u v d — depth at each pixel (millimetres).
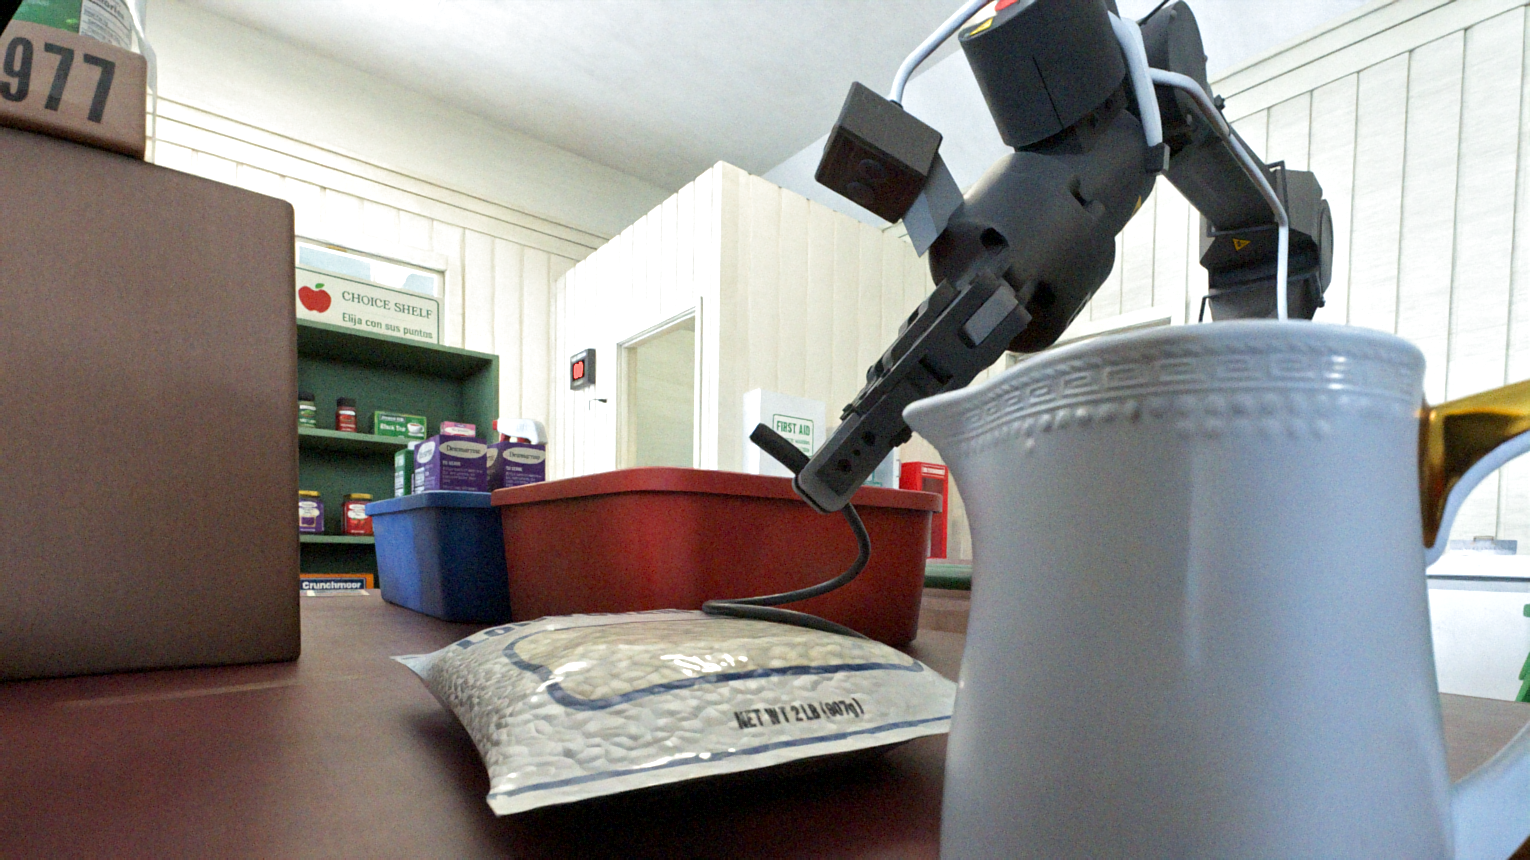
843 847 178
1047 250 299
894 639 556
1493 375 2735
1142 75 311
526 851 171
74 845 168
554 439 5080
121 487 377
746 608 290
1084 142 317
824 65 4163
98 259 367
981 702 102
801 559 486
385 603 866
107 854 164
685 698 190
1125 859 83
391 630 599
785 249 3718
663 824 190
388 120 4394
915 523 557
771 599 357
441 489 760
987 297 263
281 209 418
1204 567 83
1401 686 85
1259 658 81
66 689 340
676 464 5802
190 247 392
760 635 238
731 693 197
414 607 751
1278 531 82
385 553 842
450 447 764
